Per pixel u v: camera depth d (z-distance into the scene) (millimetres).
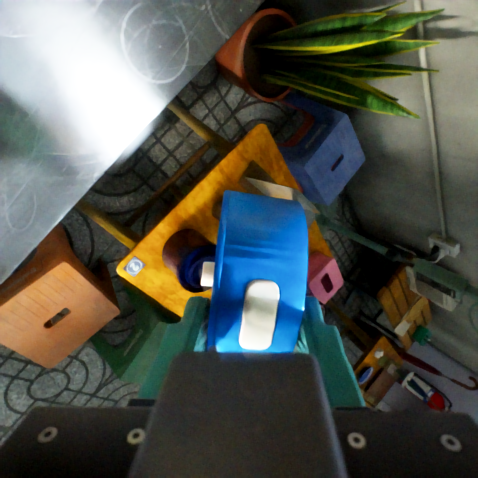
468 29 738
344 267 2160
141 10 285
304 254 142
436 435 76
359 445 74
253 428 54
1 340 788
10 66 251
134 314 1333
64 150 295
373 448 73
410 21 673
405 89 984
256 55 977
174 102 1023
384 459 71
